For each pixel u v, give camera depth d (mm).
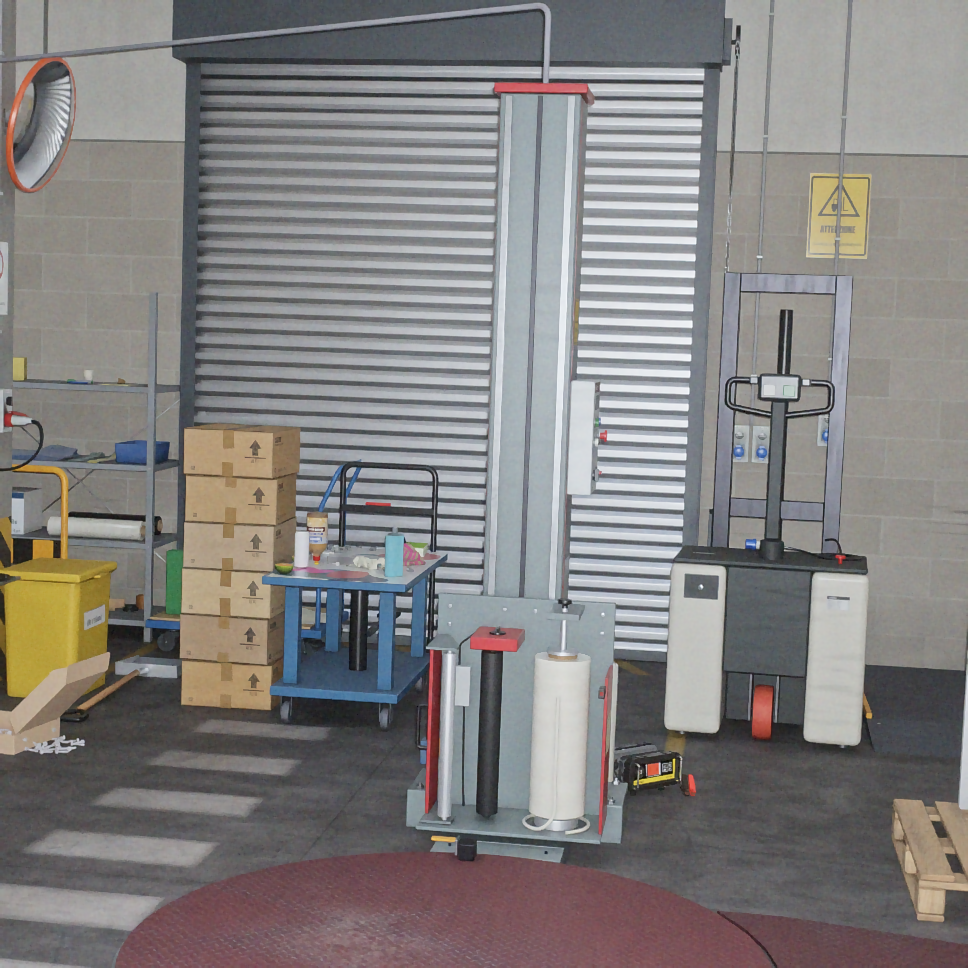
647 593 8411
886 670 8173
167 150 8688
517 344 5283
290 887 4607
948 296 8146
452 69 8399
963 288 8132
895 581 8301
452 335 8487
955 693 7683
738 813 5758
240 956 4091
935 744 6792
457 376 8492
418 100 8439
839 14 8112
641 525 8396
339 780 5999
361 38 8181
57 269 8836
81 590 7081
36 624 7078
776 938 4344
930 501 8242
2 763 6069
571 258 5233
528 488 5317
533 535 5327
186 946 4144
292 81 8530
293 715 6978
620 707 7347
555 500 5293
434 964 4083
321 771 6113
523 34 8058
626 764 5873
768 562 6654
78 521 8487
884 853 5361
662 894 4658
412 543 7528
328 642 7514
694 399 8269
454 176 8439
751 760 6495
